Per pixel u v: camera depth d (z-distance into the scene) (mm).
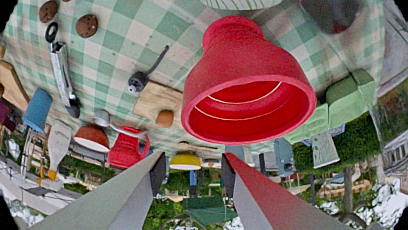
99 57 132
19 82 106
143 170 62
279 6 89
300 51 130
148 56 142
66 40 96
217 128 125
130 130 311
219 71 58
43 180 178
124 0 81
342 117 231
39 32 64
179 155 463
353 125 1812
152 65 154
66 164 2923
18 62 72
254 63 54
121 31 109
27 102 161
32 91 151
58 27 76
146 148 309
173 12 100
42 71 119
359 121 1682
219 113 132
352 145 1692
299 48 126
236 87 140
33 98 133
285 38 119
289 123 99
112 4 81
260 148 470
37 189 1341
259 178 58
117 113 251
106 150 344
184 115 78
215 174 6765
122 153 263
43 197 1533
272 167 6884
